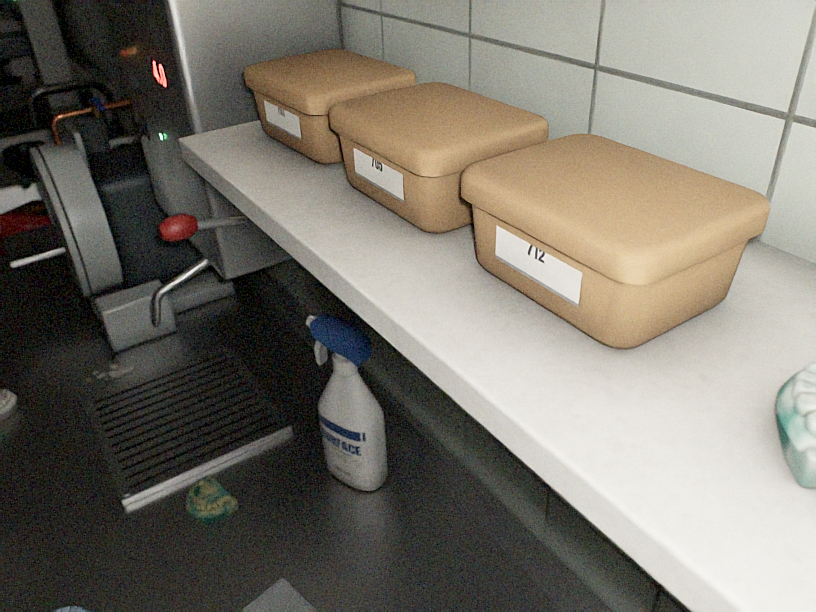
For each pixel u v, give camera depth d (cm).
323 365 118.6
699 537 24.5
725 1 39.7
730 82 41.1
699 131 44.0
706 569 23.4
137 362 121.3
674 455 27.9
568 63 51.5
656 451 28.2
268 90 57.4
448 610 78.7
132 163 129.7
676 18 42.7
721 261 34.0
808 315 35.9
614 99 49.0
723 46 40.7
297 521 90.4
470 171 38.0
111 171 126.7
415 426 96.2
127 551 87.2
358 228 46.6
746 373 32.1
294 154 59.2
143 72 84.2
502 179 36.7
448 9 61.2
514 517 82.2
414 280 40.5
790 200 40.4
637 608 67.4
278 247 86.5
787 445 27.1
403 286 40.0
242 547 87.1
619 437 28.9
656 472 27.2
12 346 126.9
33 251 132.1
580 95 51.6
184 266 138.2
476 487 86.4
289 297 126.5
